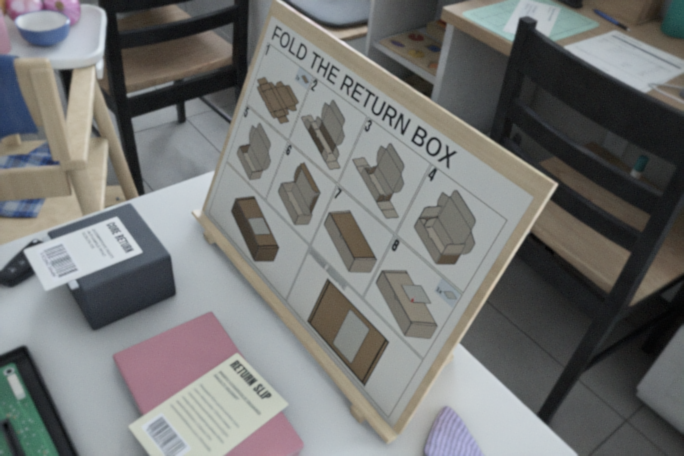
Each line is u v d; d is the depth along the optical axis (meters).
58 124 0.934
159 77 1.763
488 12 1.544
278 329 0.768
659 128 1.010
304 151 0.738
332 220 0.710
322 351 0.730
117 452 0.631
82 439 0.638
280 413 0.655
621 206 1.505
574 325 1.803
